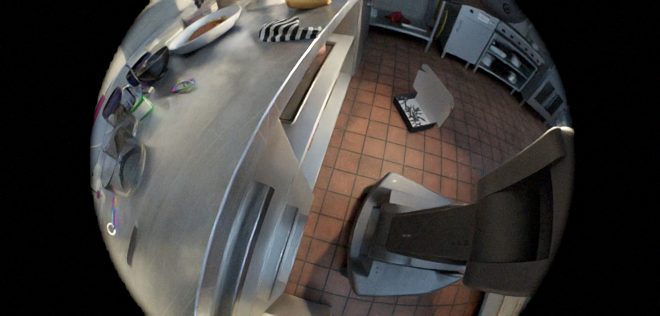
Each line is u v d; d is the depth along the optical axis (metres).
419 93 1.321
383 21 1.680
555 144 0.084
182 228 0.158
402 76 1.535
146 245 0.140
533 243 0.112
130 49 0.237
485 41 1.208
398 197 0.695
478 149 1.216
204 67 0.283
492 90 1.573
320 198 1.075
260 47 0.296
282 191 0.436
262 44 0.301
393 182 0.722
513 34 0.870
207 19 0.372
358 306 0.803
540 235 0.106
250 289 0.330
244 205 0.263
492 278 0.133
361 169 1.151
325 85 0.784
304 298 0.825
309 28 0.308
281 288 0.655
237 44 0.311
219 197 0.176
